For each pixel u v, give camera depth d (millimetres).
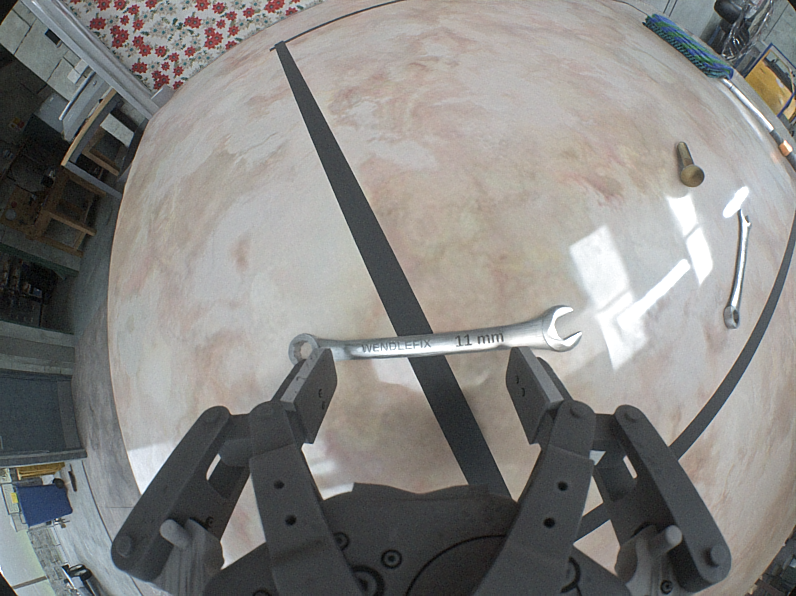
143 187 227
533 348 116
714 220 111
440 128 160
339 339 136
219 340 148
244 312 149
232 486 57
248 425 67
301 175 168
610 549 80
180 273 169
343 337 136
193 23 217
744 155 111
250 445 62
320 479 119
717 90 137
